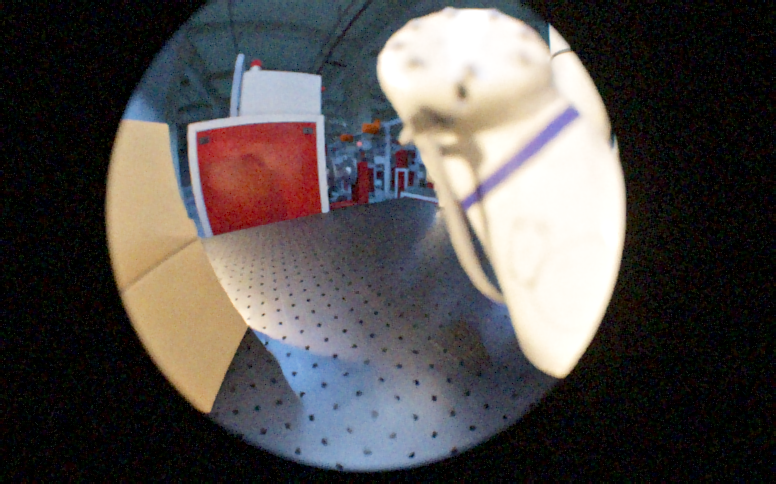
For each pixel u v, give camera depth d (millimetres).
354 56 3883
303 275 250
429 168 144
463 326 132
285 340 124
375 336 140
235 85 697
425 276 239
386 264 283
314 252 329
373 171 4168
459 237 61
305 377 86
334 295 207
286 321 152
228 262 256
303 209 735
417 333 138
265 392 59
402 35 52
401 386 80
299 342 126
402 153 2217
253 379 67
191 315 57
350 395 73
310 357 109
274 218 656
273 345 114
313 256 313
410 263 285
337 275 254
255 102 492
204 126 360
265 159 573
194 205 4794
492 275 206
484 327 120
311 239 393
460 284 205
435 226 450
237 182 518
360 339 137
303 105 631
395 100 66
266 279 227
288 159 636
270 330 133
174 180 65
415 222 492
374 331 147
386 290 216
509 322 111
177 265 59
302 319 159
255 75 440
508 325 107
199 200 418
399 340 132
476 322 131
